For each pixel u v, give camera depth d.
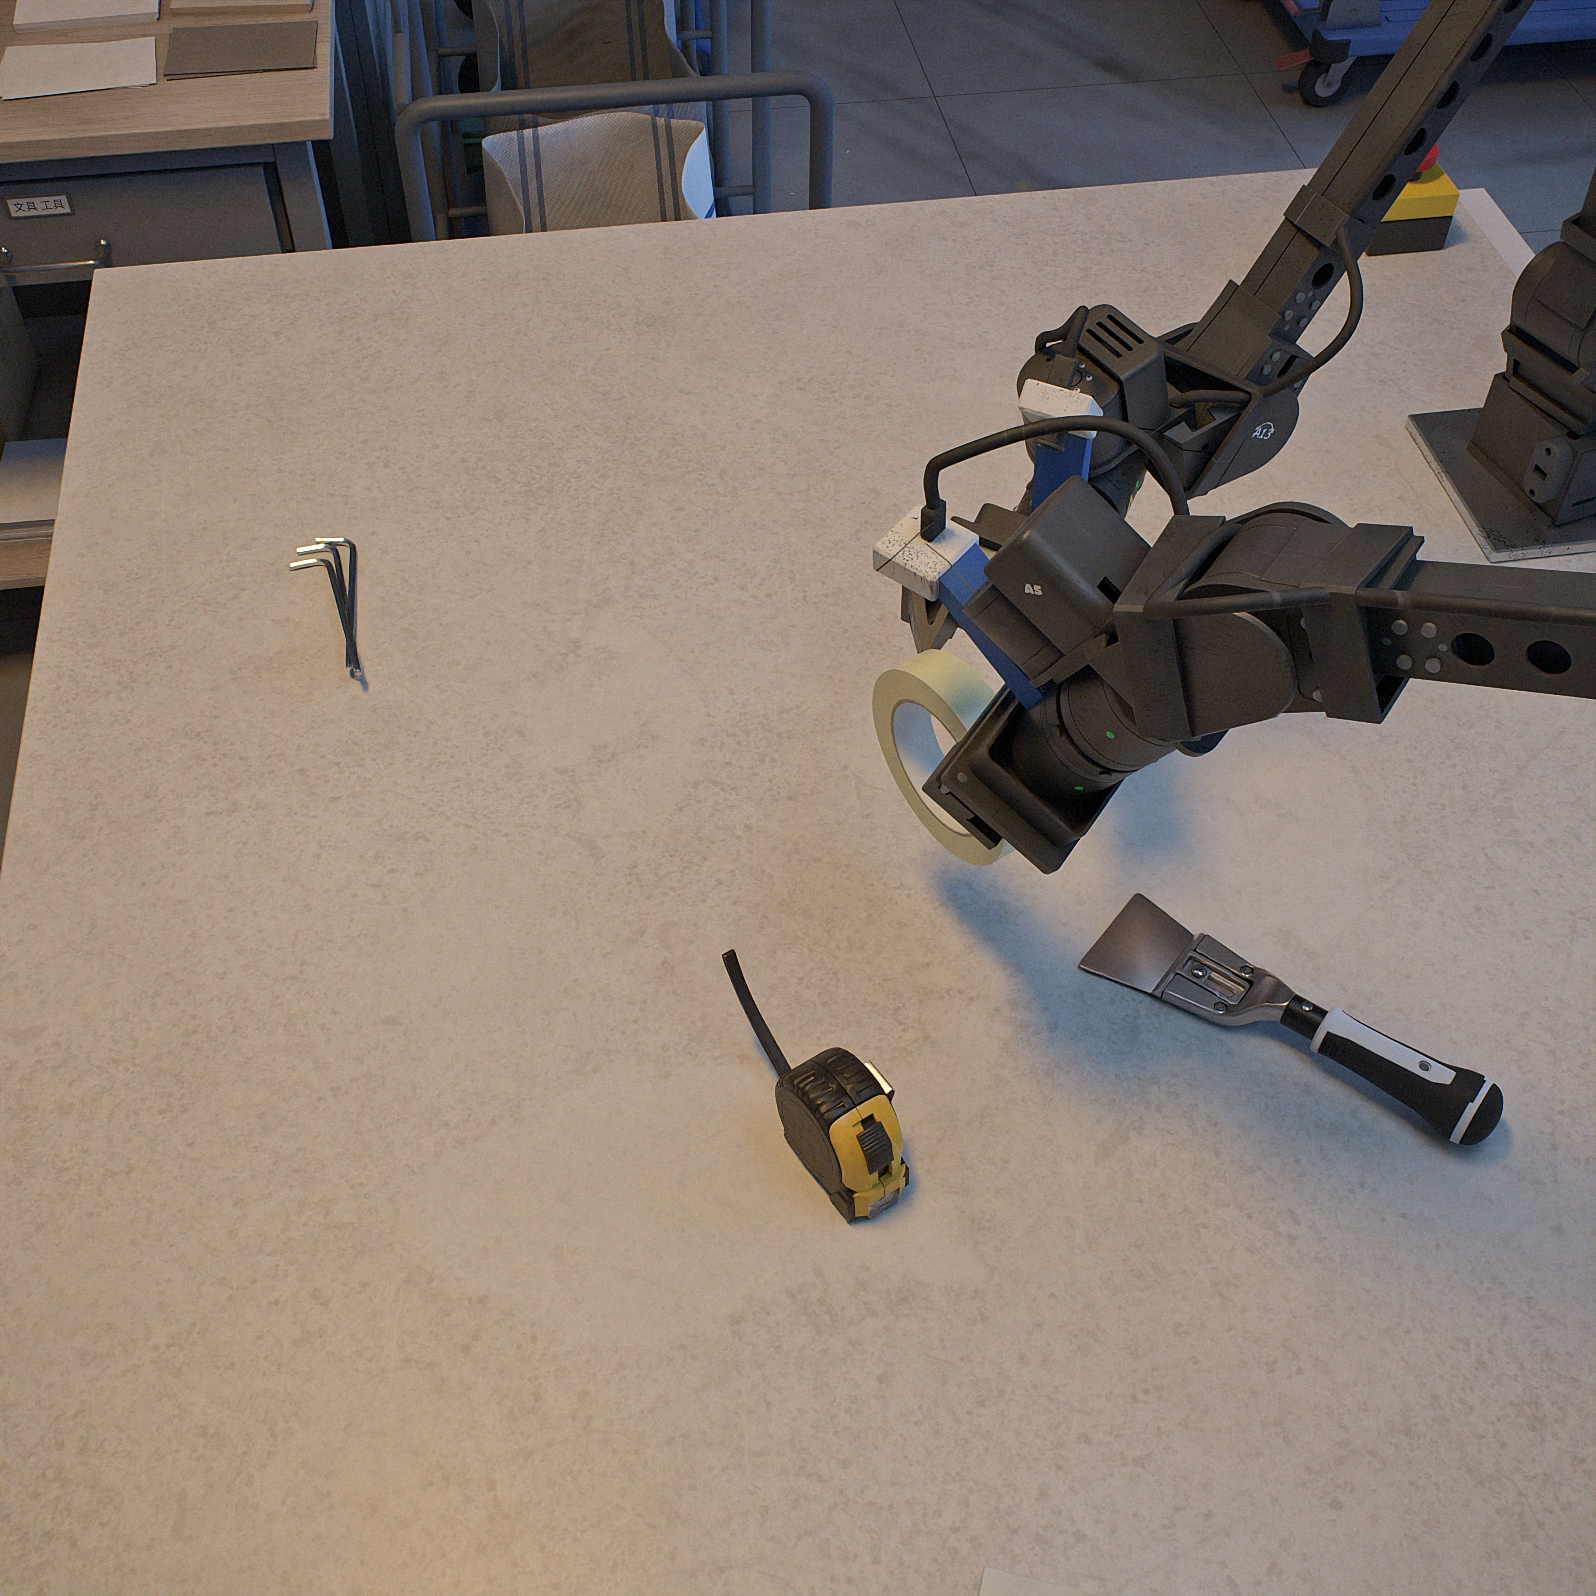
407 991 1.039
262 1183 0.957
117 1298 0.914
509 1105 0.990
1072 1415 0.878
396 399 1.402
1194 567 0.723
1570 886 1.095
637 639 1.229
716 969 1.050
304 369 1.427
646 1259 0.930
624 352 1.444
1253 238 1.559
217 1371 0.890
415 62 2.241
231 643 1.224
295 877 1.092
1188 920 1.076
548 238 1.551
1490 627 0.663
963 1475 0.859
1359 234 0.997
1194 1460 0.864
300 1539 0.837
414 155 1.862
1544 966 1.056
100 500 1.321
